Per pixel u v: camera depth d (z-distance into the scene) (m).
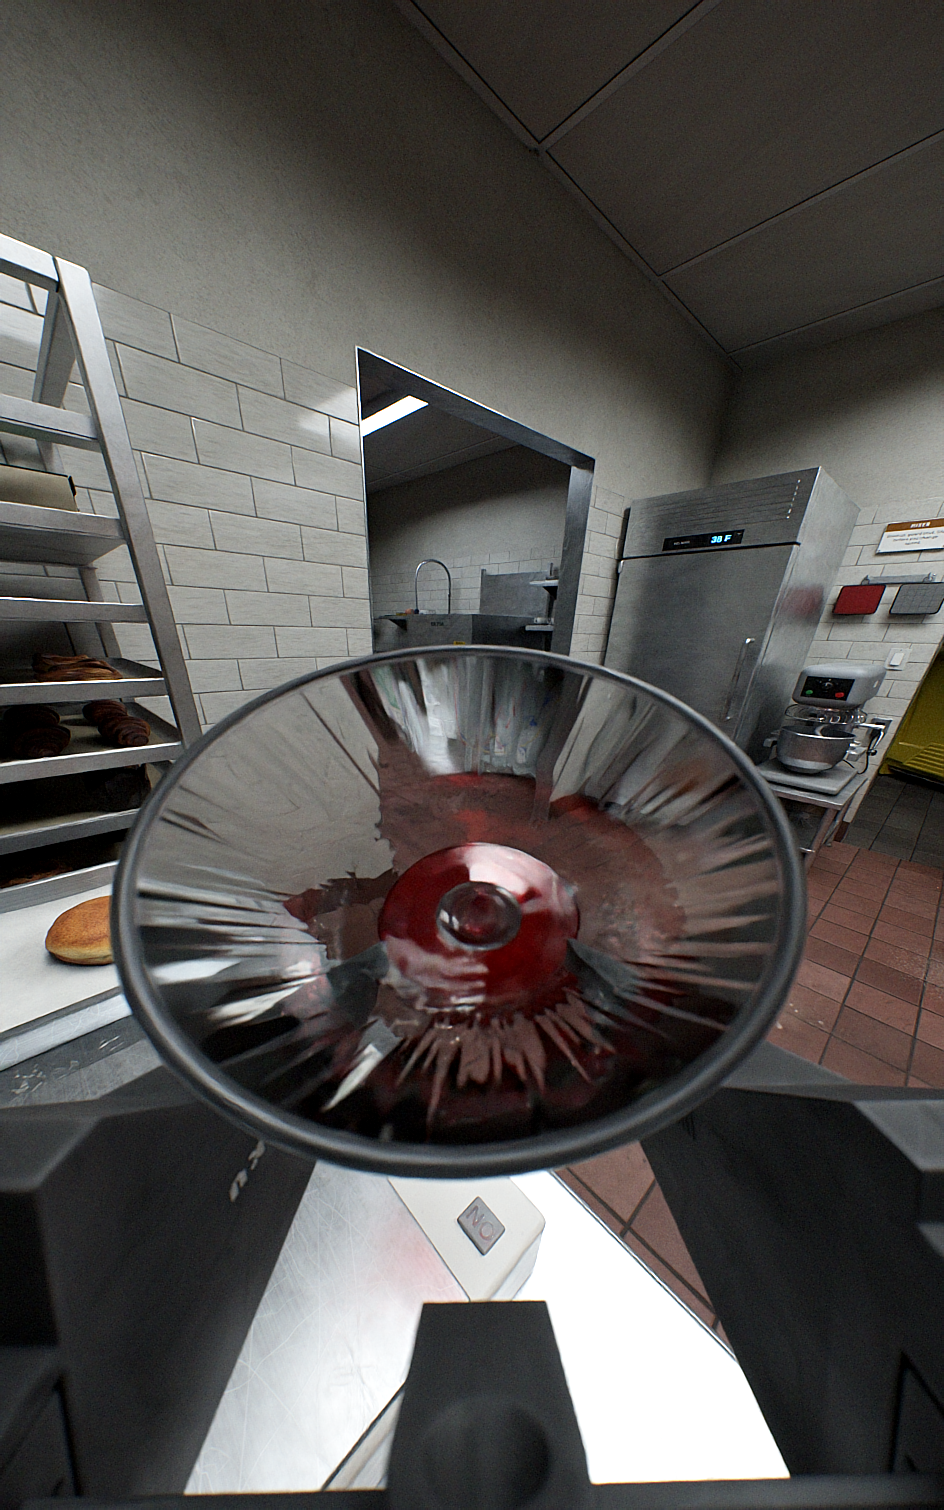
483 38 0.944
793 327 1.797
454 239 1.122
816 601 1.987
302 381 1.021
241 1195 0.056
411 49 0.940
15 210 0.699
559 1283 0.227
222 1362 0.052
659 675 2.037
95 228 0.755
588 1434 0.185
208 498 0.984
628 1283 0.228
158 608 0.554
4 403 0.436
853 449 1.922
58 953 0.387
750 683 1.792
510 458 3.078
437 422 2.714
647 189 1.255
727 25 0.913
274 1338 0.171
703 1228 0.060
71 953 0.386
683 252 1.458
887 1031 1.235
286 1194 0.065
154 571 0.539
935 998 1.354
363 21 0.878
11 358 0.746
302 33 0.831
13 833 0.566
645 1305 0.220
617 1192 0.863
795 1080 0.056
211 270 0.863
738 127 1.096
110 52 0.705
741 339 1.878
